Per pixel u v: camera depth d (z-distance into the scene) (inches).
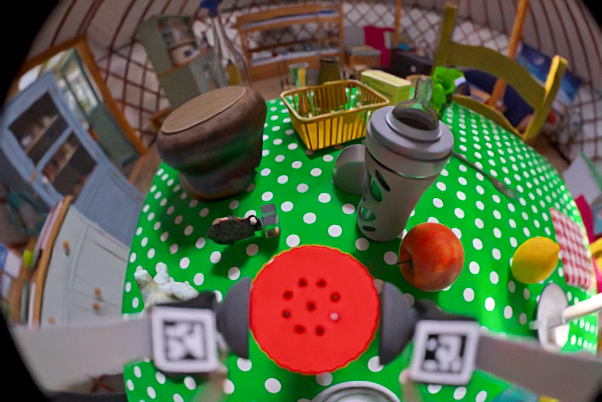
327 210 10.25
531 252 5.41
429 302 2.55
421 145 4.36
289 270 3.20
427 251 5.83
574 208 8.38
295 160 12.74
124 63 43.04
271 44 110.06
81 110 34.65
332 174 11.76
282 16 79.82
